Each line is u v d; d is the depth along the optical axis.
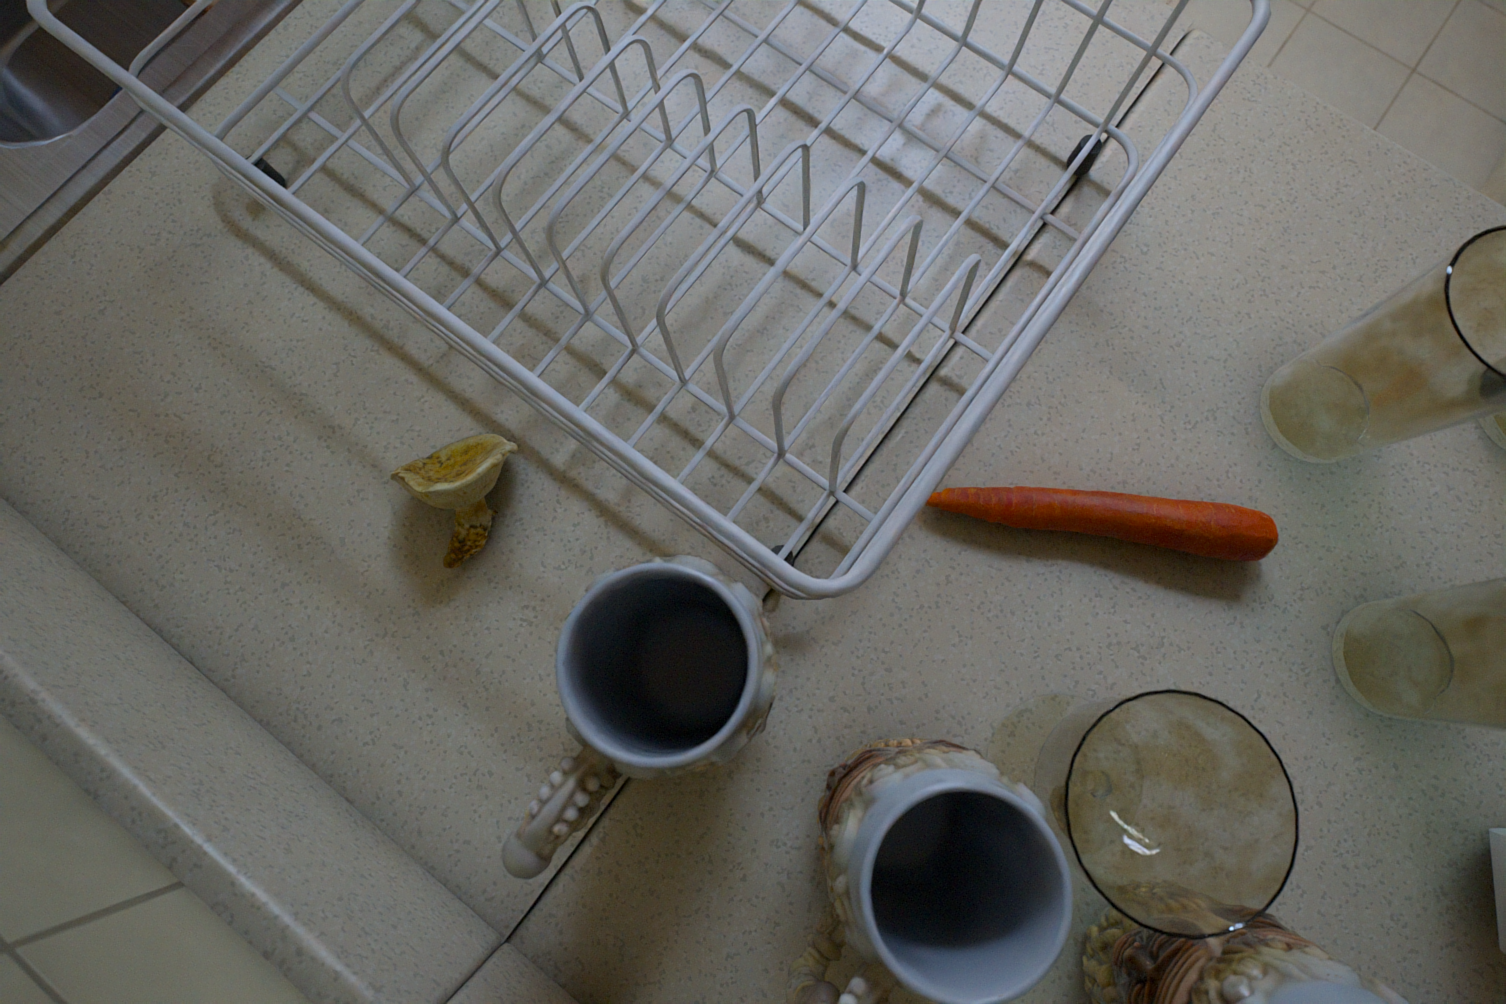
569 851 0.368
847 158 0.450
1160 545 0.387
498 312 0.428
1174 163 0.451
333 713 0.381
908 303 0.408
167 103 0.314
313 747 0.377
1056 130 0.455
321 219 0.302
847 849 0.257
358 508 0.404
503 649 0.388
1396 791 0.375
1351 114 1.516
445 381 0.419
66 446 0.410
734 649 0.384
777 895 0.364
